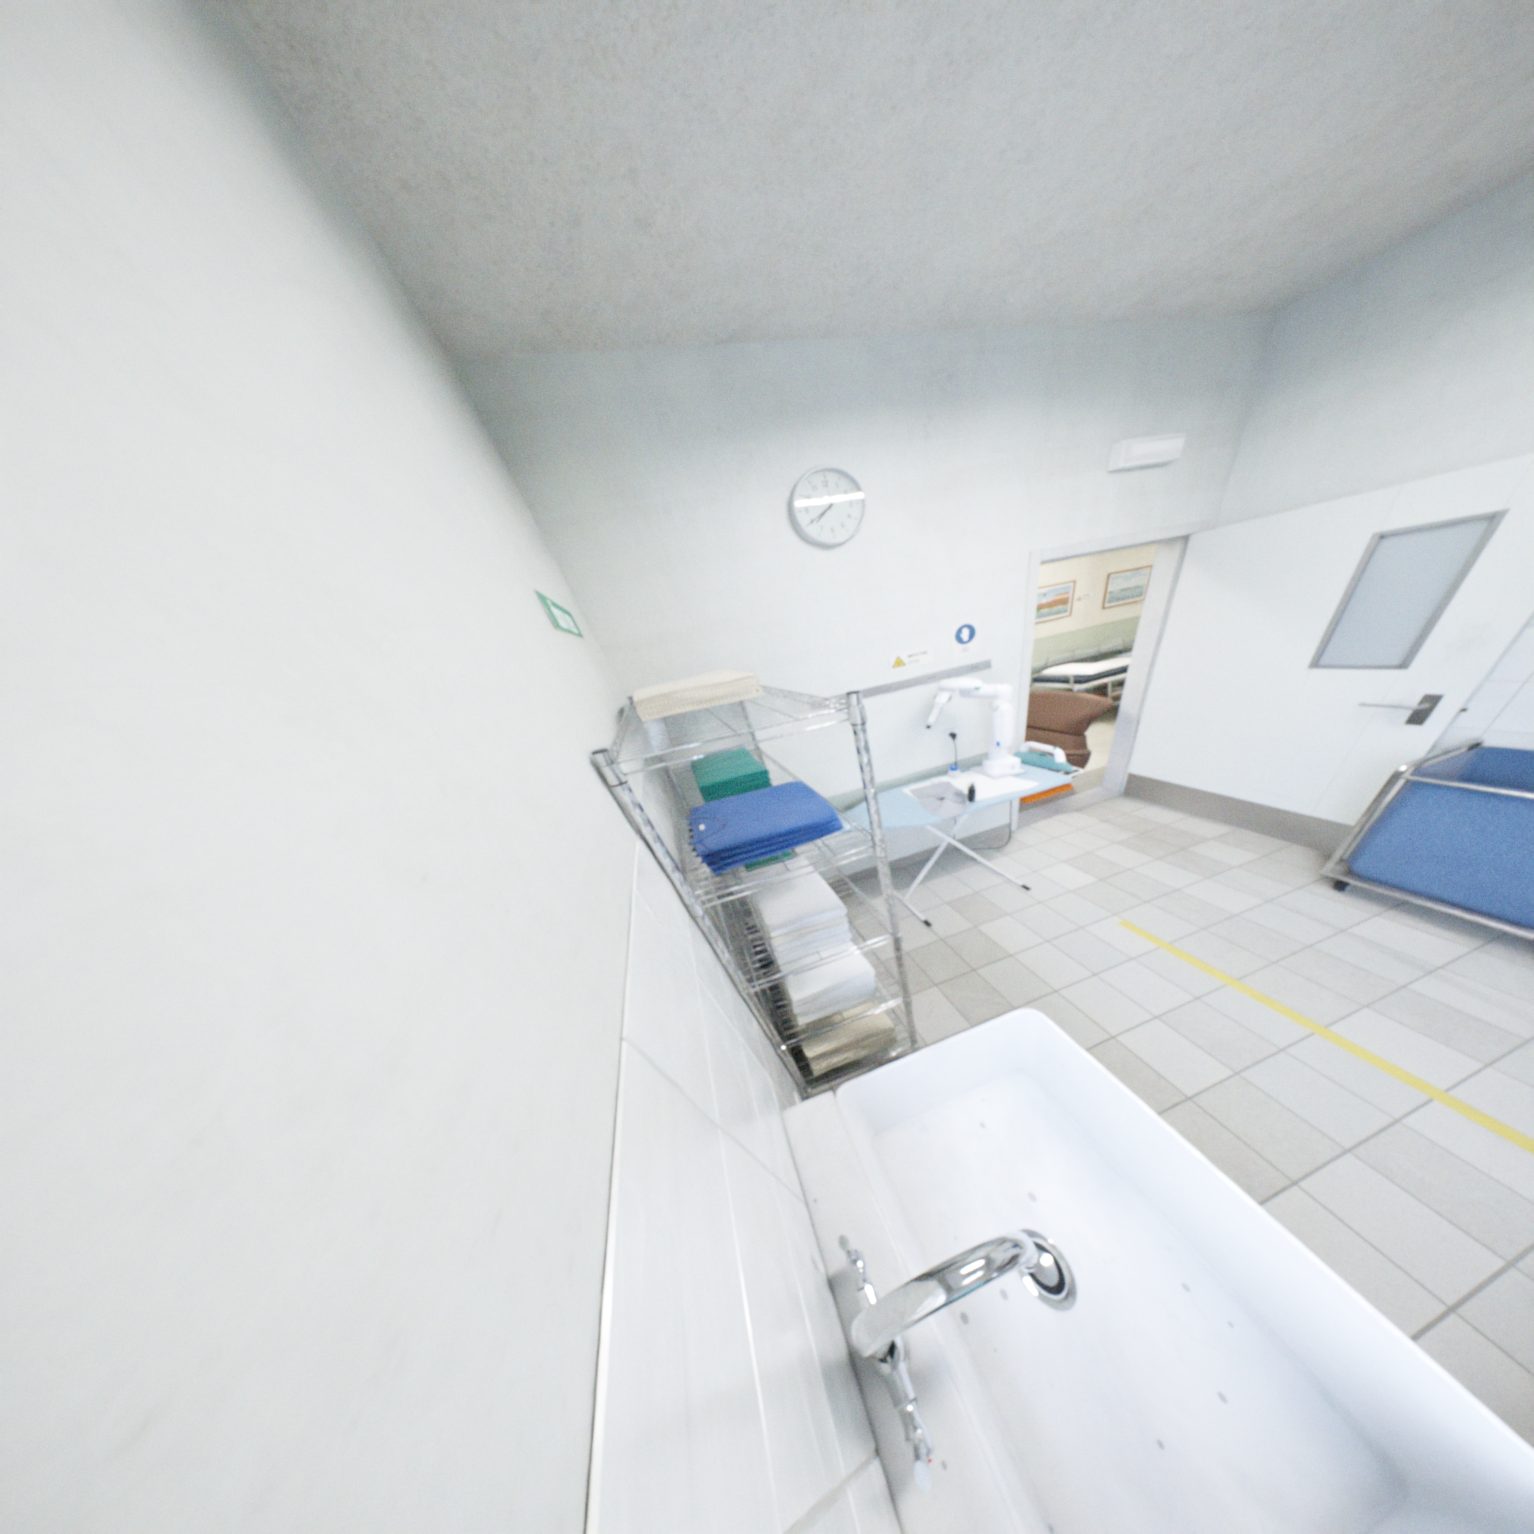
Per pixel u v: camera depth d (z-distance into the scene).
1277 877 1.761
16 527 0.097
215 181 0.261
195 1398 0.070
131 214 0.178
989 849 2.353
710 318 0.990
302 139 0.527
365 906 0.140
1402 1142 0.949
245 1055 0.094
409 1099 0.125
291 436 0.218
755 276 0.901
